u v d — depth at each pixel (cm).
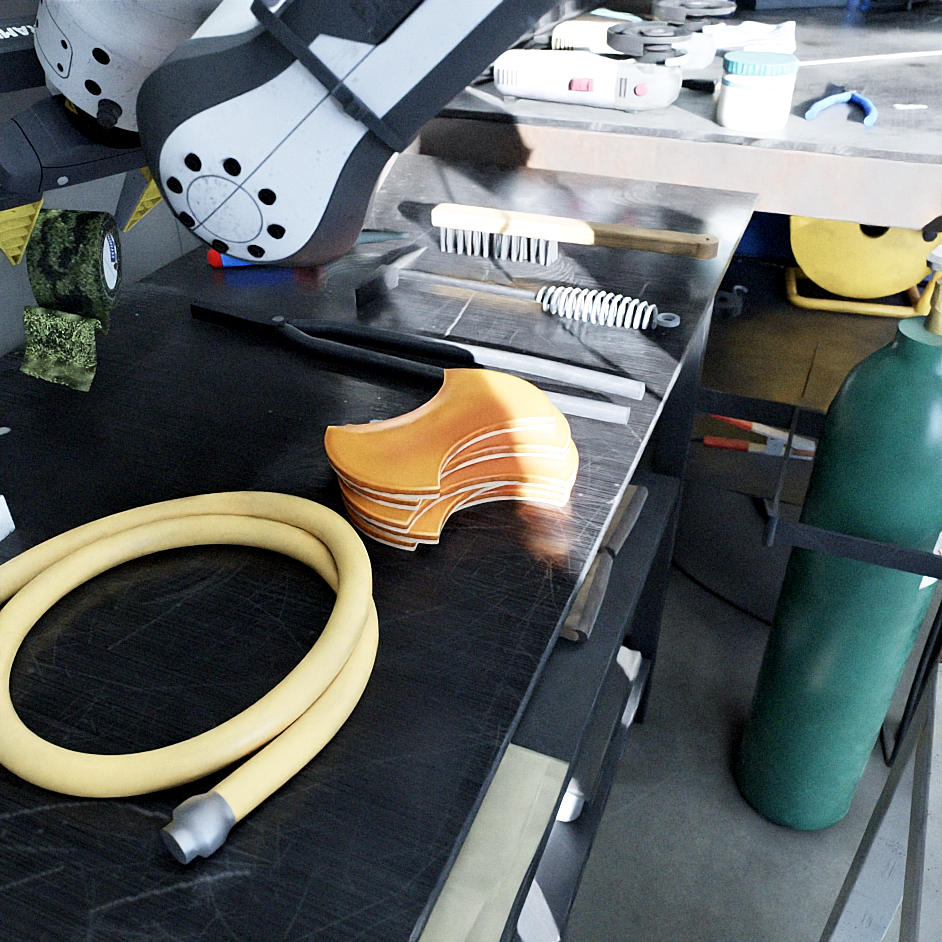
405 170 114.3
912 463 97.4
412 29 29.3
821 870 131.3
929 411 95.5
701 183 113.1
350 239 37.3
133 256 88.0
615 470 59.2
